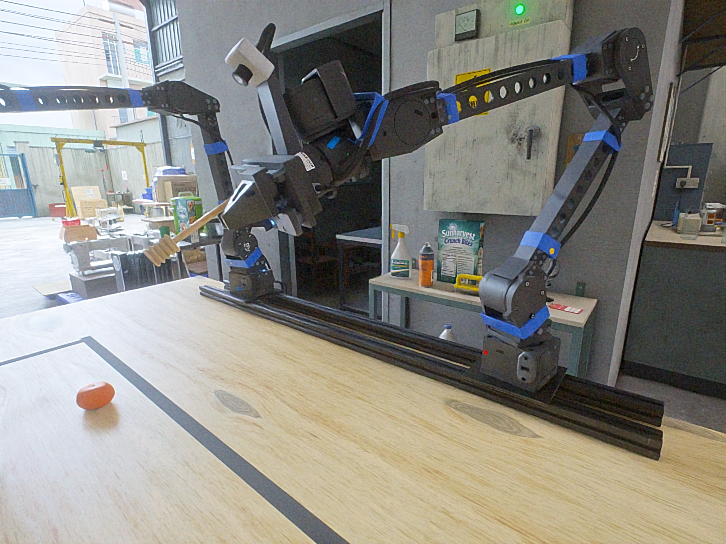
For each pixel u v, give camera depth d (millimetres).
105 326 976
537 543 389
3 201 12054
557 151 1508
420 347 812
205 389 680
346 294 4028
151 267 3254
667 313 2185
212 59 2831
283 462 504
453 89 507
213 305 1126
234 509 433
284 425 578
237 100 2741
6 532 408
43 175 12787
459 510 428
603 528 404
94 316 1048
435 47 1635
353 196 4874
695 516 417
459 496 447
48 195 12966
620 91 604
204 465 500
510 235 1701
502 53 1420
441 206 1704
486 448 525
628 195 1400
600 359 1570
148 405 634
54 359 800
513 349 606
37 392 677
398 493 452
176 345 860
